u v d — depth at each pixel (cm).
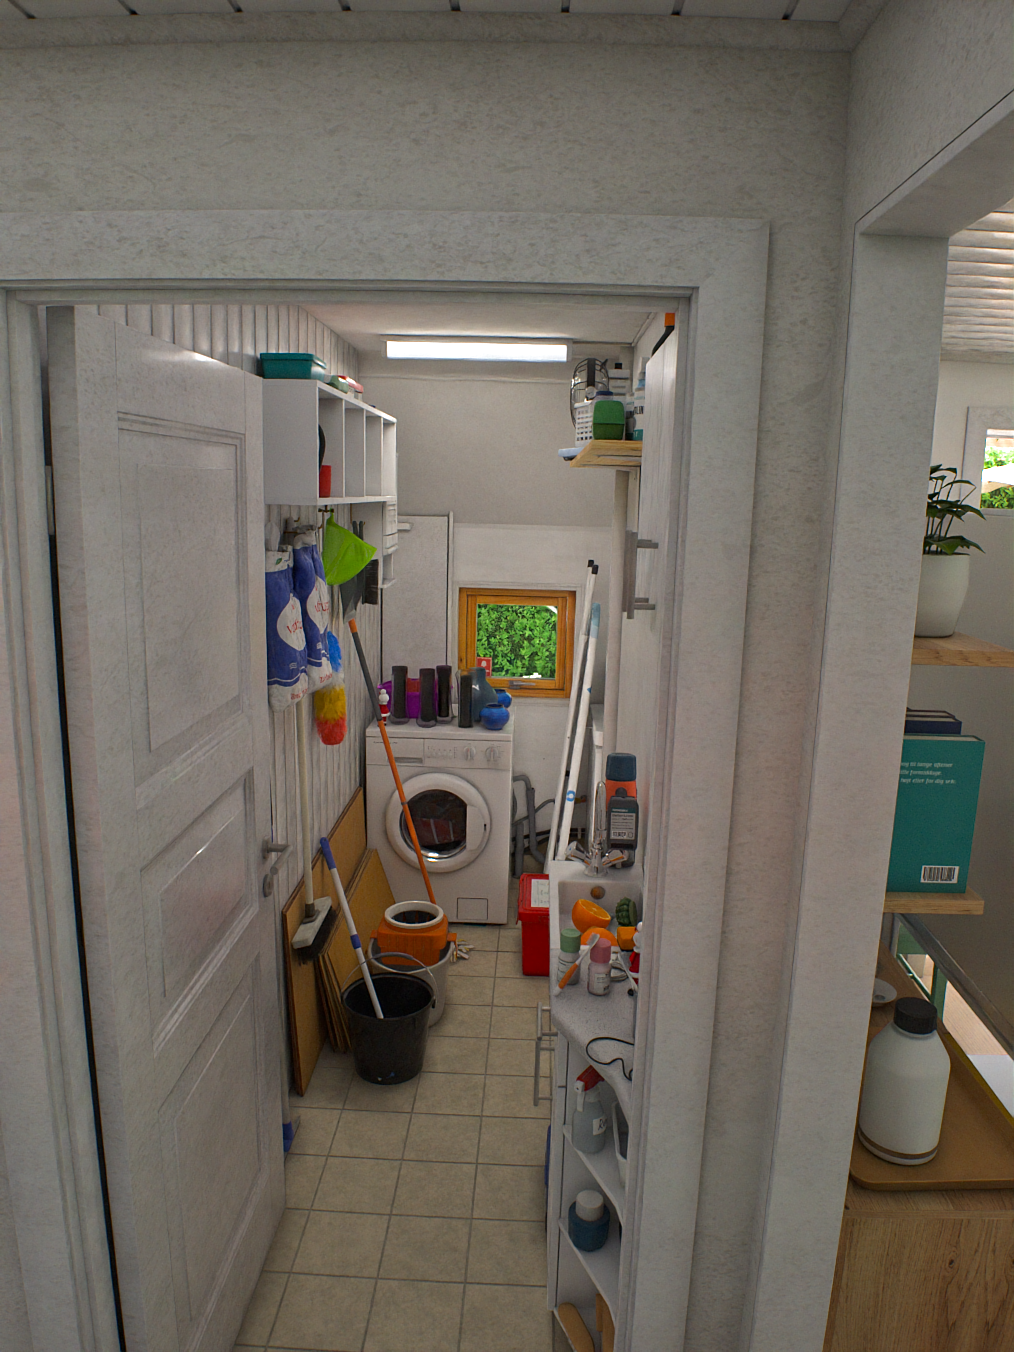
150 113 104.1
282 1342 197.3
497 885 396.4
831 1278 123.2
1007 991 184.8
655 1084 124.2
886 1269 134.8
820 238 104.8
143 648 146.2
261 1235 215.3
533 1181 250.0
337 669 302.7
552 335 313.6
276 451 229.2
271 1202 223.6
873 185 93.8
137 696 145.4
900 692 107.8
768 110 102.3
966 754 130.4
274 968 222.7
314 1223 232.4
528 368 358.6
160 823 153.2
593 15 99.0
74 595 125.8
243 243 105.3
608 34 100.3
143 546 144.0
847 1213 134.2
